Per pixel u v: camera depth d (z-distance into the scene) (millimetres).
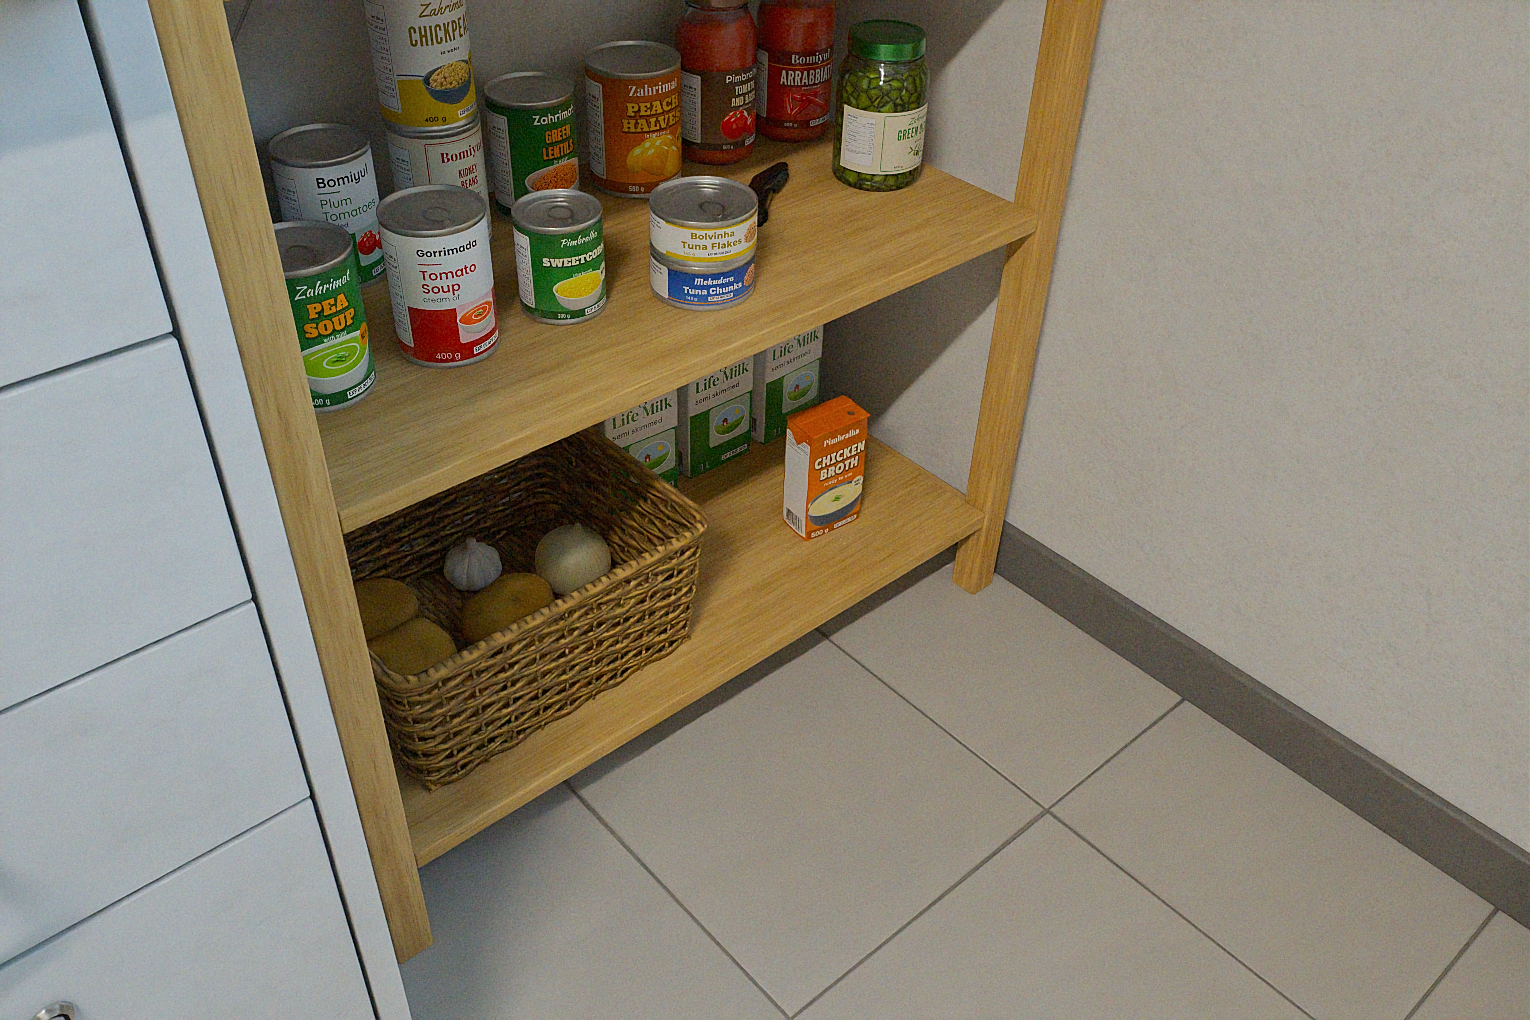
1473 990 1100
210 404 532
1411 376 1038
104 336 489
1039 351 1330
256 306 703
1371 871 1193
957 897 1158
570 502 1315
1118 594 1375
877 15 1315
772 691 1348
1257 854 1204
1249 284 1116
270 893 700
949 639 1415
